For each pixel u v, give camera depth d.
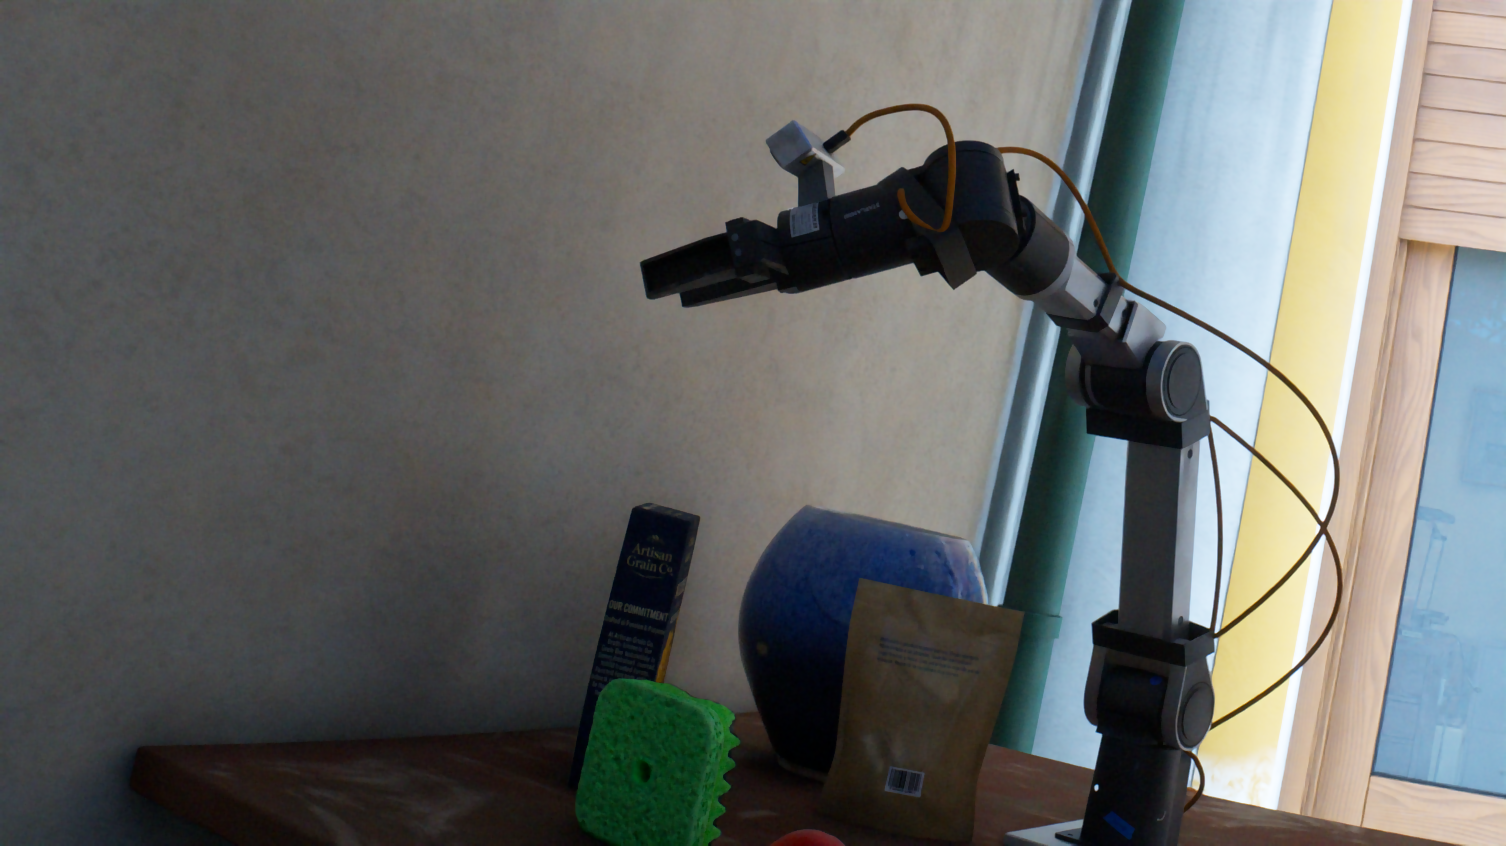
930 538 1.273
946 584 1.254
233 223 0.818
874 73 1.647
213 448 0.806
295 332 0.871
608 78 1.183
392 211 0.953
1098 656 1.199
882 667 1.122
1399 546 2.267
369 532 0.940
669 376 1.300
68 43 0.697
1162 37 2.332
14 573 0.666
